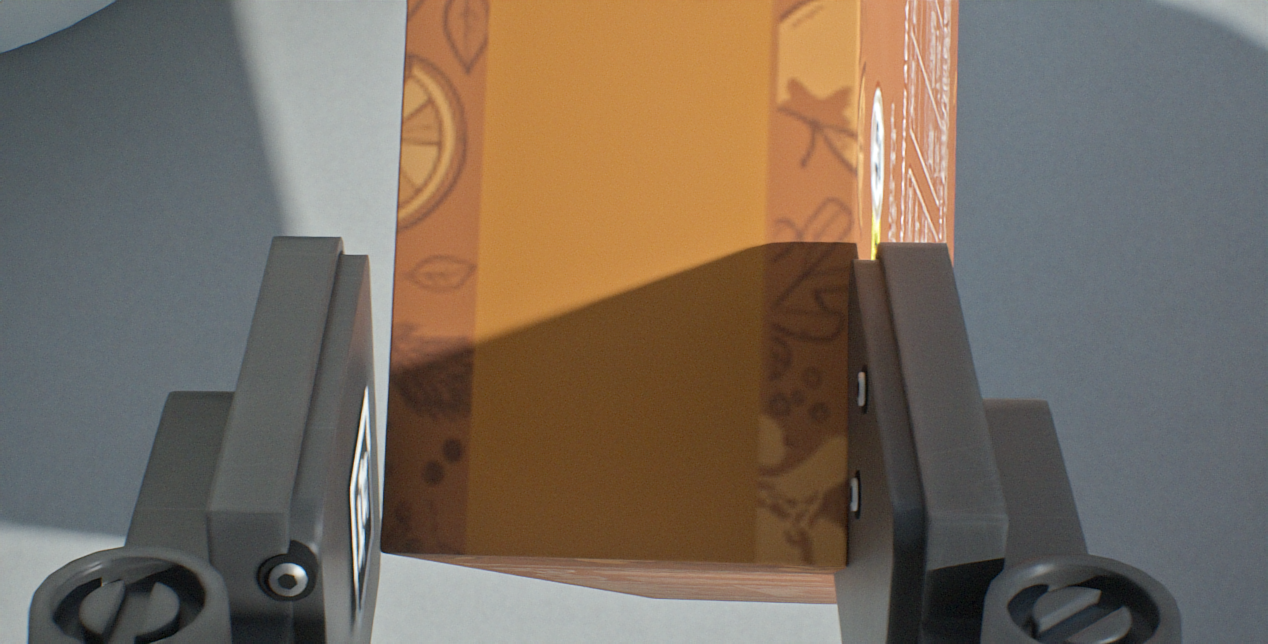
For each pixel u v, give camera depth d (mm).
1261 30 420
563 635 380
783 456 203
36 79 409
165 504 182
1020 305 402
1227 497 392
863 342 191
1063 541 180
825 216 206
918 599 172
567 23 211
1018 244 405
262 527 167
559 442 207
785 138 207
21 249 398
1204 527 390
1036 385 397
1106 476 392
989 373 397
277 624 170
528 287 209
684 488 204
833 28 207
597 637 380
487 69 212
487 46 212
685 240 207
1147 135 413
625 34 210
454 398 208
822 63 207
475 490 207
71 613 165
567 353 207
